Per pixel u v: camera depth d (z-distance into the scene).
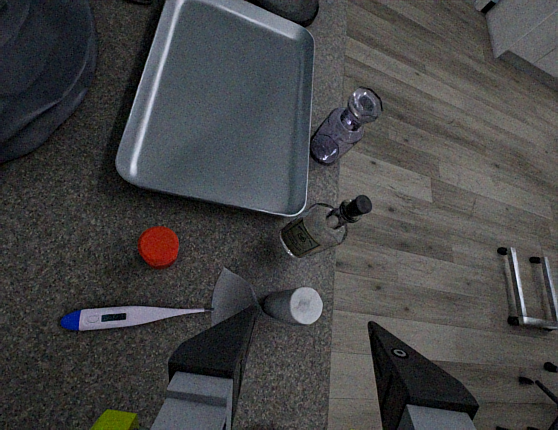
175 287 0.271
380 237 1.546
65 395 0.220
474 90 2.362
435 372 0.118
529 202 2.186
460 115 2.177
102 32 0.318
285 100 0.384
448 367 1.466
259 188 0.331
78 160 0.271
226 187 0.316
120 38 0.324
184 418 0.095
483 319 1.655
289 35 0.415
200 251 0.289
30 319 0.226
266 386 0.276
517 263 1.773
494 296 1.744
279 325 0.297
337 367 1.248
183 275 0.277
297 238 0.283
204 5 0.378
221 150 0.327
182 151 0.309
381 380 0.130
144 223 0.277
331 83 0.431
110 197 0.272
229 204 0.289
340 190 1.536
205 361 0.108
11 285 0.227
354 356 1.292
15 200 0.244
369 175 1.647
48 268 0.239
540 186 2.314
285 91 0.388
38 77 0.271
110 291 0.251
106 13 0.326
